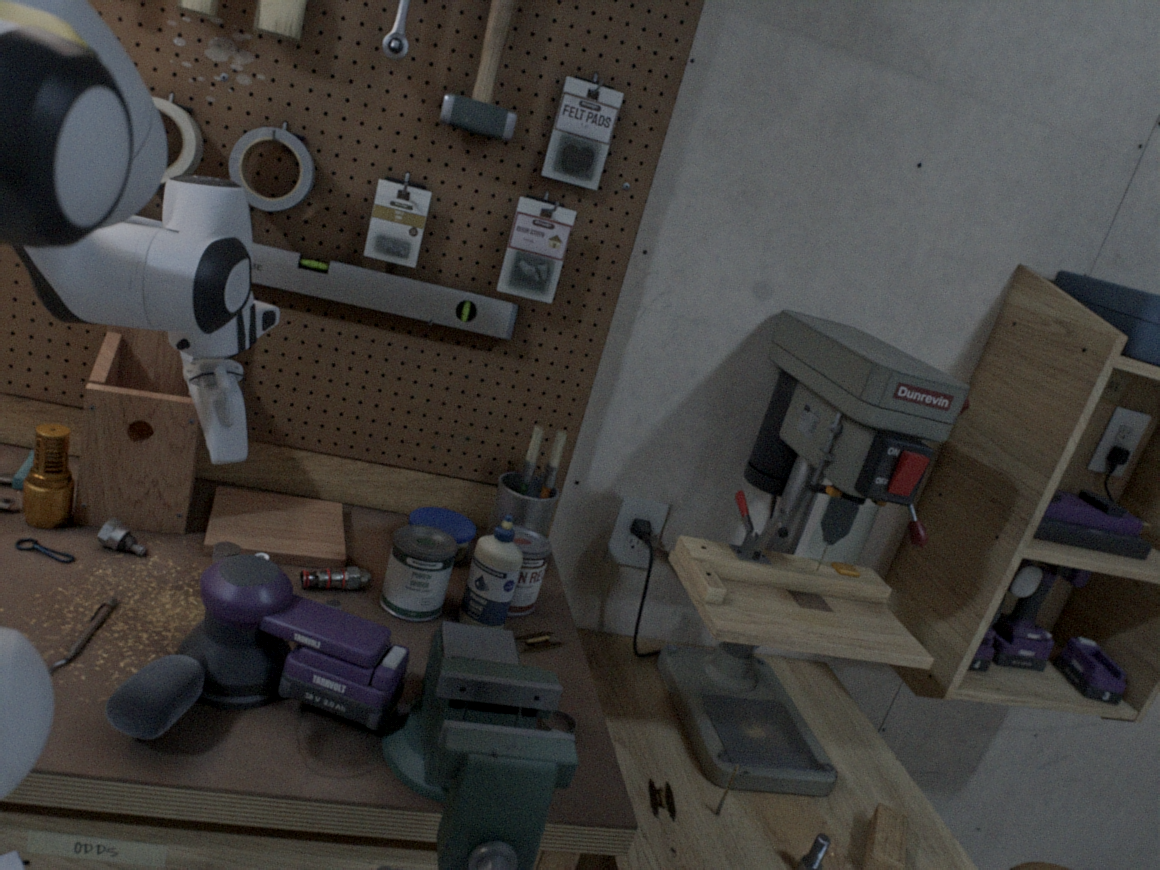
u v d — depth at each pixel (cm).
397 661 88.0
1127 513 151.5
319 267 122.6
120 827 81.0
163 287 74.8
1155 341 126.5
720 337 142.0
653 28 119.8
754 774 125.4
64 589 98.6
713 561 126.1
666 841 112.3
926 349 149.2
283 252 120.6
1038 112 136.7
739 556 128.9
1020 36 131.6
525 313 131.9
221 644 87.6
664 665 149.2
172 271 74.7
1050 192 142.2
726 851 113.5
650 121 124.5
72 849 81.0
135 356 118.6
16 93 36.1
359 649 86.2
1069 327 132.6
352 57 114.9
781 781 126.7
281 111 115.9
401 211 120.6
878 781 137.3
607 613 158.3
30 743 45.7
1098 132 139.6
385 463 137.1
